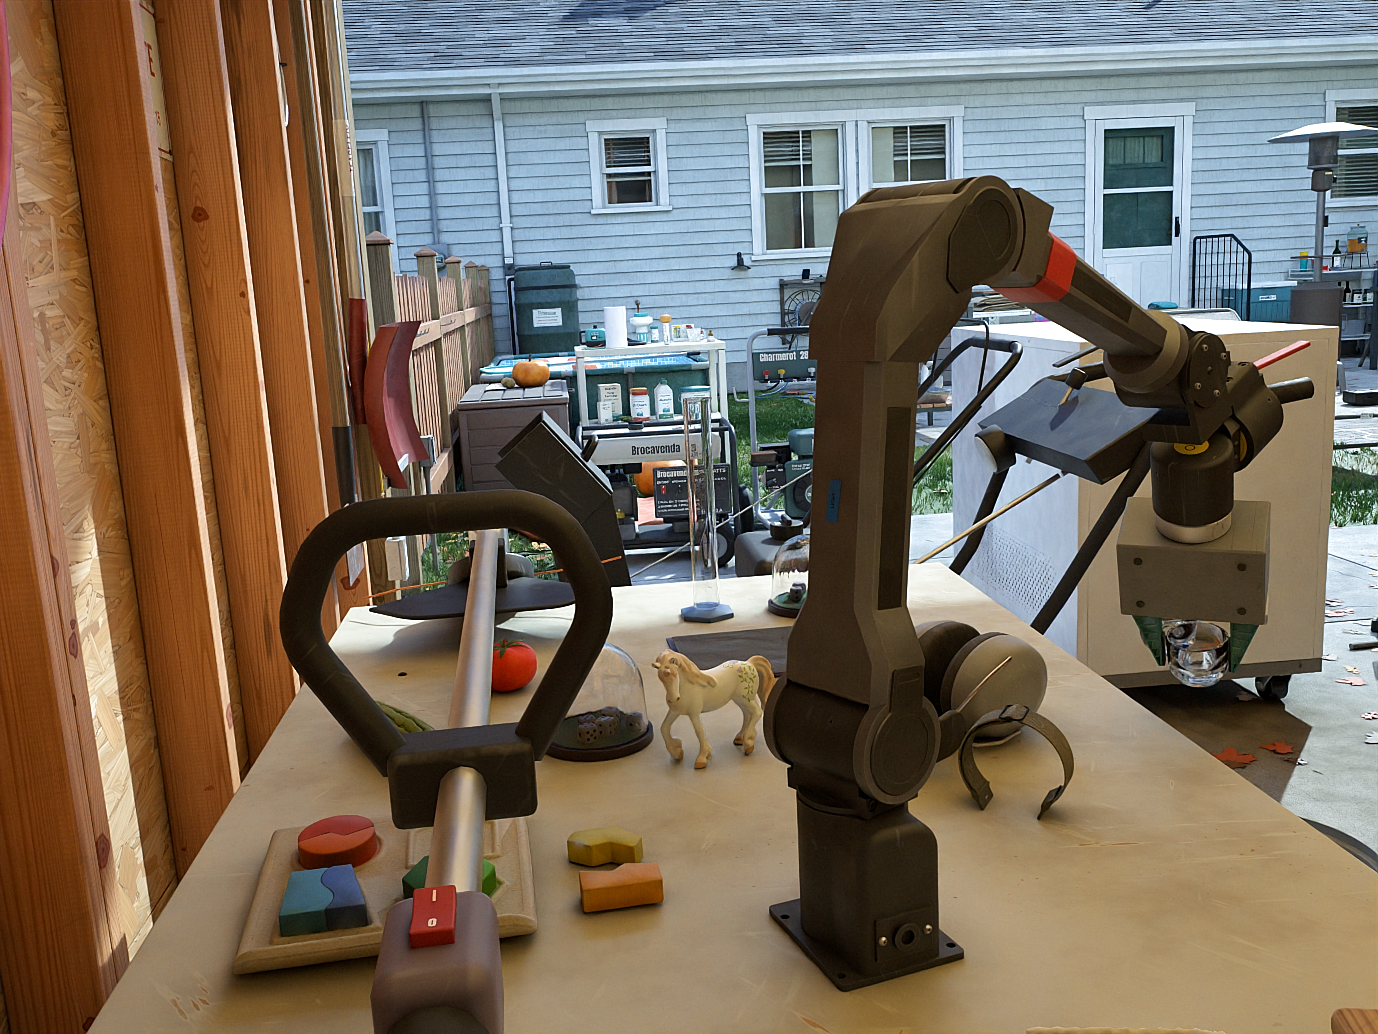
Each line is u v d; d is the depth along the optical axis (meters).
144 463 1.543
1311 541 2.916
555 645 1.322
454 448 6.509
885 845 0.655
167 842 1.622
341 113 2.638
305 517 2.381
